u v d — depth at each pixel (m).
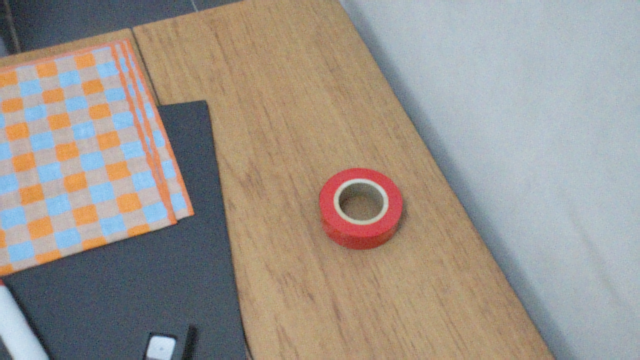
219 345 0.510
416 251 0.562
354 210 0.581
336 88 0.653
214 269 0.543
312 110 0.638
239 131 0.622
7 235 0.549
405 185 0.596
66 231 0.552
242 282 0.542
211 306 0.526
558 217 0.492
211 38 0.683
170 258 0.547
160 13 1.756
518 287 0.577
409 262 0.556
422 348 0.518
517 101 0.497
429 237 0.569
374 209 0.582
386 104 0.644
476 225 0.615
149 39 0.679
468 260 0.559
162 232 0.559
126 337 0.512
